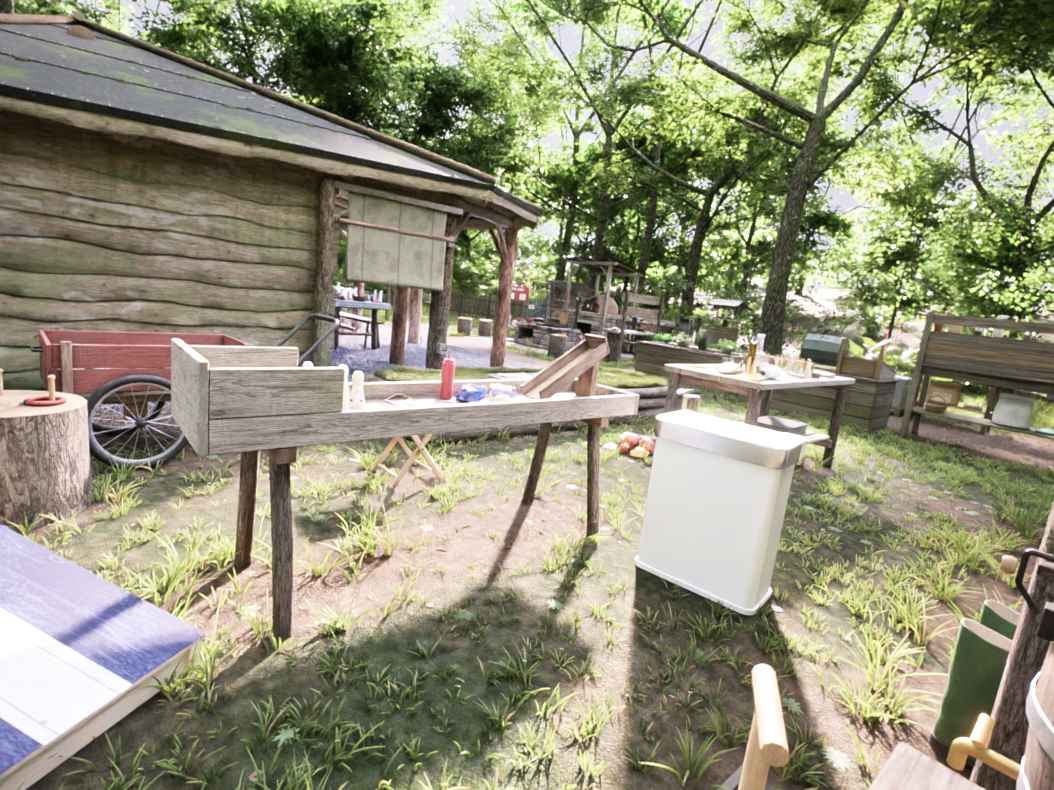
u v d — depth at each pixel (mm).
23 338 3801
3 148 3546
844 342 6277
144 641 1353
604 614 1889
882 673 1669
